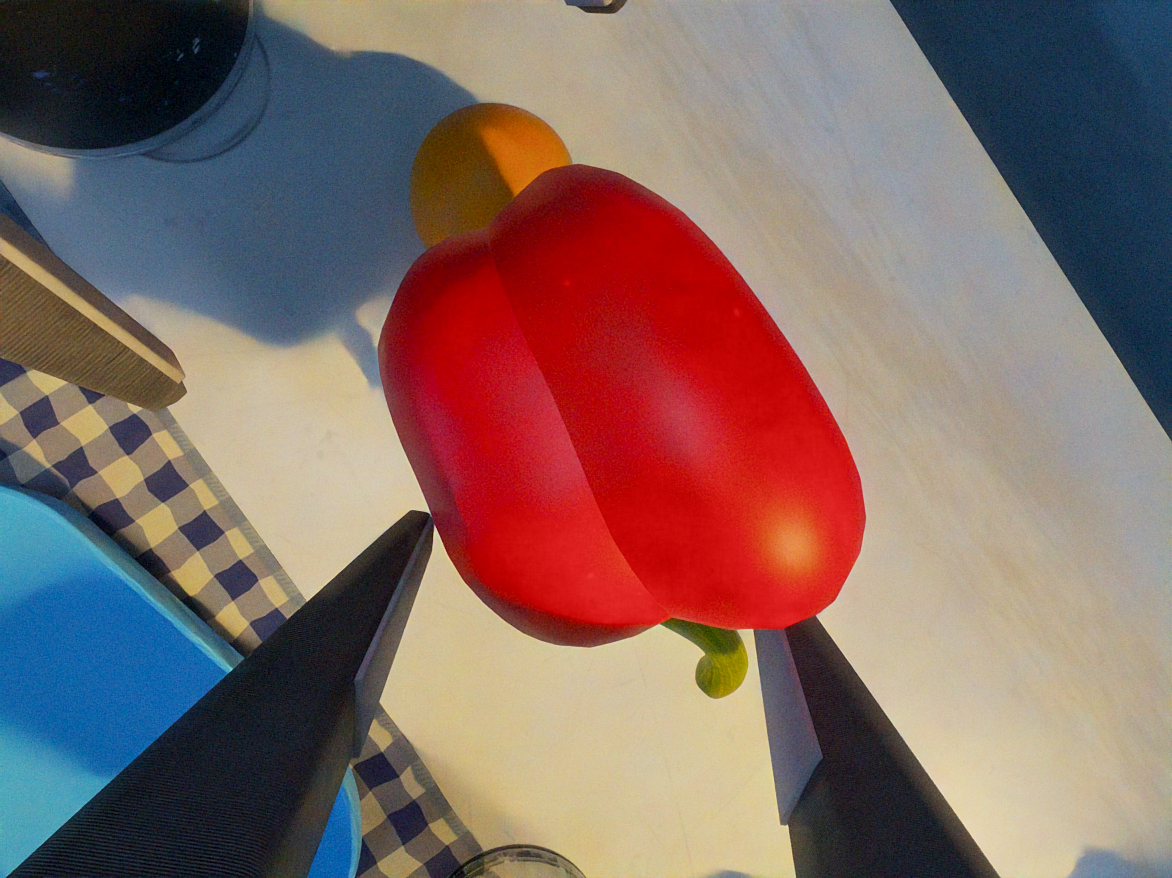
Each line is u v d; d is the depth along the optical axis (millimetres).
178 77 212
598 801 246
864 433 268
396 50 247
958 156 279
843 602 263
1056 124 365
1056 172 380
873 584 265
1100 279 396
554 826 243
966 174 280
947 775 266
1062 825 273
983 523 274
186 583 228
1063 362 282
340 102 244
